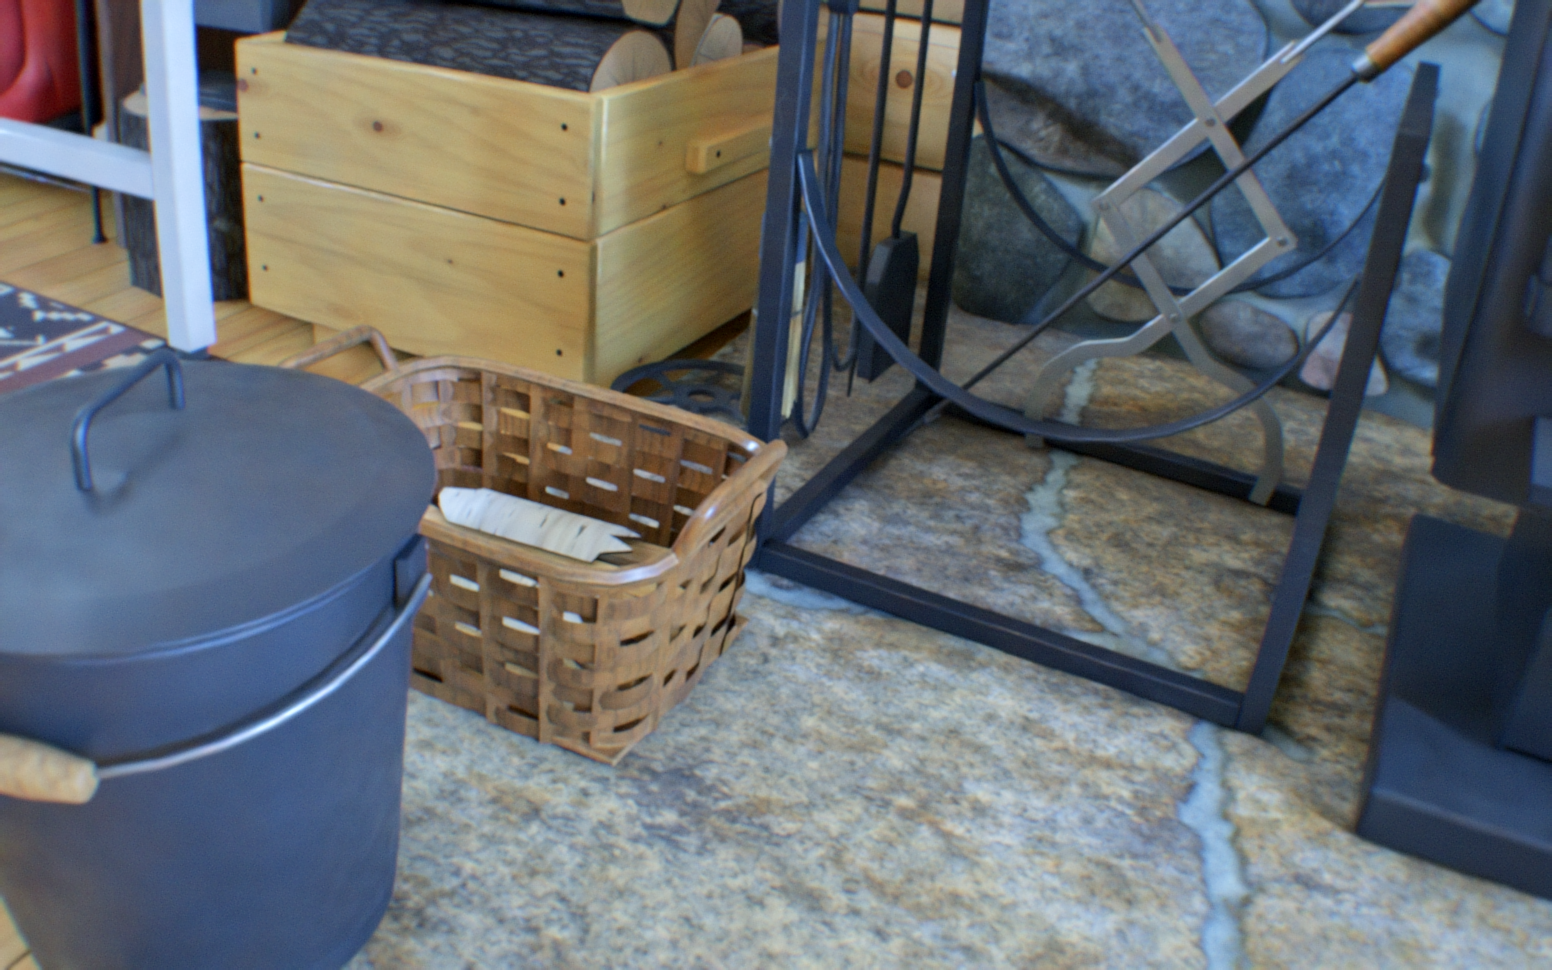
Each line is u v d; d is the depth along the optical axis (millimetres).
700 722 851
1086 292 1095
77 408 600
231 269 1543
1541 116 583
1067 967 685
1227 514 1161
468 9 1314
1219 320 1422
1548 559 807
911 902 722
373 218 1334
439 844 732
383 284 1360
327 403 639
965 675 916
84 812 511
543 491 996
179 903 550
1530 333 617
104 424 579
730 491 762
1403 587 989
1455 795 763
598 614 751
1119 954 693
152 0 1209
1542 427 621
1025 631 935
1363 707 910
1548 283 582
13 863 543
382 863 650
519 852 733
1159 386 1409
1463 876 758
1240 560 1087
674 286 1388
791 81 859
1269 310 1403
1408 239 1314
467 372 991
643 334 1358
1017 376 1400
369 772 602
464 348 1339
